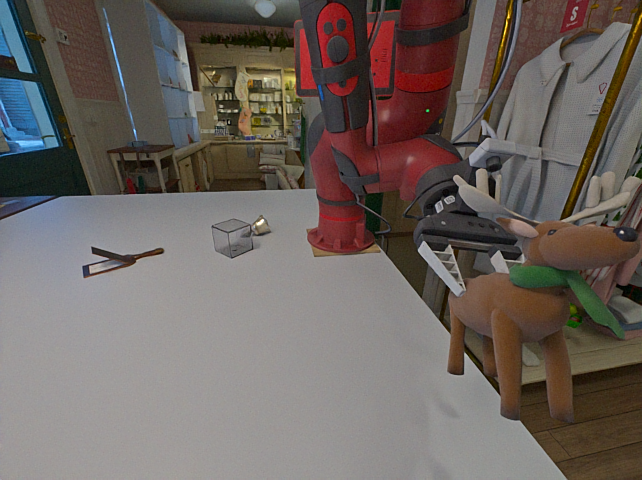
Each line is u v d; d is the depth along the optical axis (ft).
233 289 2.070
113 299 1.942
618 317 4.673
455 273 1.041
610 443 3.668
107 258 2.487
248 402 1.259
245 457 1.057
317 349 1.549
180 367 1.428
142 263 2.412
